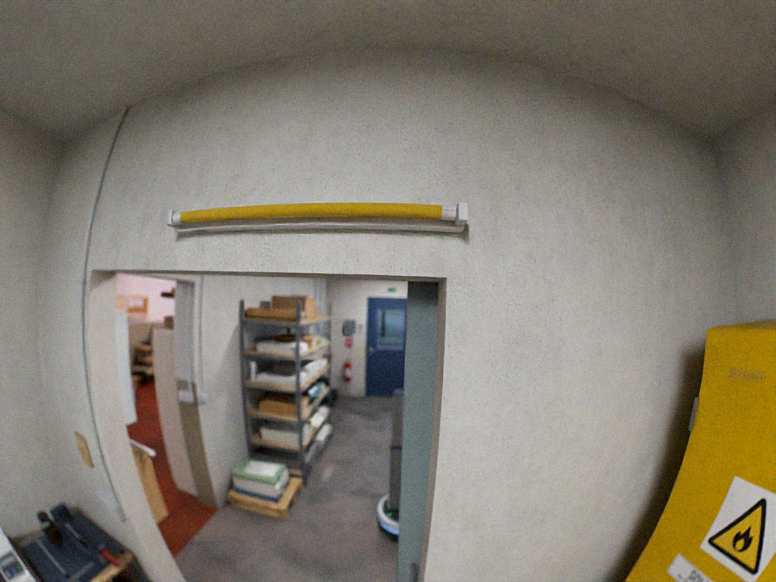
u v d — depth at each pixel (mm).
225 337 2277
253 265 532
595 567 470
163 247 535
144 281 4728
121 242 535
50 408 487
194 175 547
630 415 512
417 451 639
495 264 535
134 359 4298
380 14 457
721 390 310
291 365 3018
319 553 1489
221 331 2214
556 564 477
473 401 516
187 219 478
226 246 535
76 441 483
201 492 1716
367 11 447
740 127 395
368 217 509
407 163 548
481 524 494
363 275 552
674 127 573
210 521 1511
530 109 562
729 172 509
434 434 580
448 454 508
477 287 532
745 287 490
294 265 533
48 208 547
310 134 553
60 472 438
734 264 542
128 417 700
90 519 446
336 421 4304
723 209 556
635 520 484
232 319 2408
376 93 561
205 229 513
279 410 2568
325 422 4216
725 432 267
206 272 574
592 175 551
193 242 535
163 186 546
